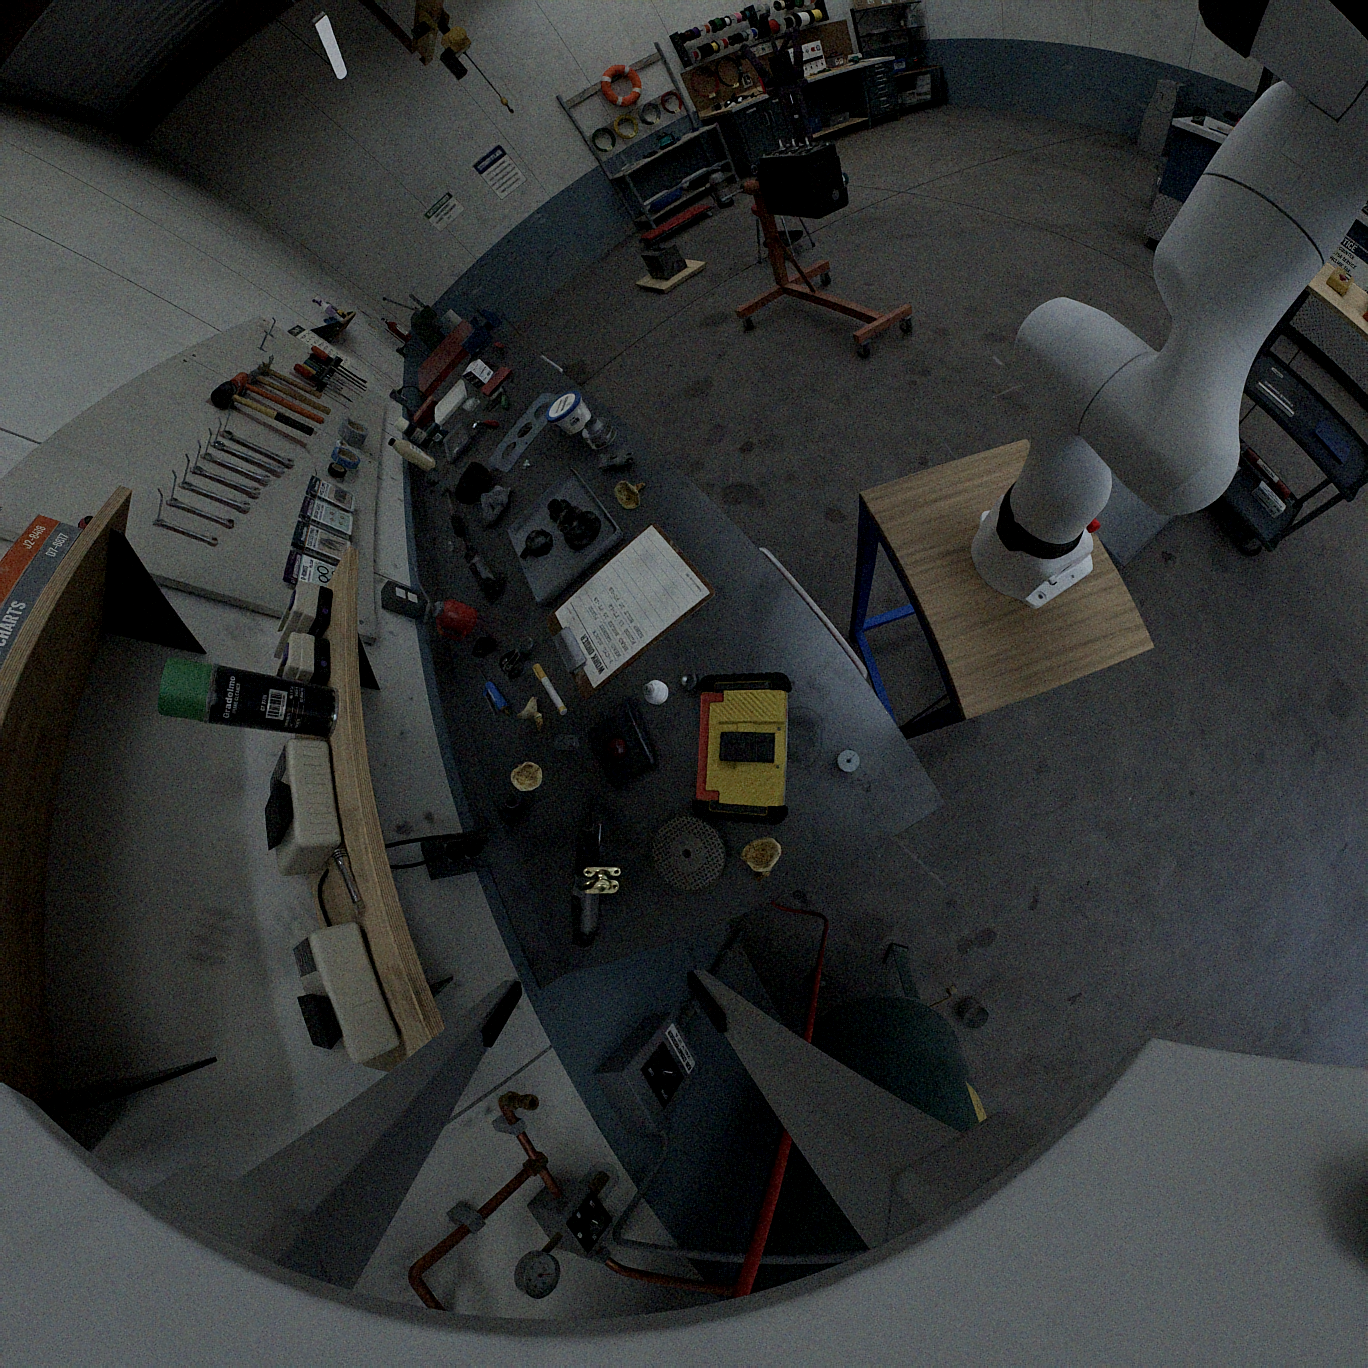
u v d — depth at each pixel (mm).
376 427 1238
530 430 1006
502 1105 352
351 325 1728
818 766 508
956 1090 412
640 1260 272
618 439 807
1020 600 416
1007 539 357
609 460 777
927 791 428
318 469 802
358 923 302
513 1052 467
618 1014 683
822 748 509
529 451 982
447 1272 148
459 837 535
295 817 290
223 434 512
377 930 280
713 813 539
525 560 870
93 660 222
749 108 1293
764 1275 192
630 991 757
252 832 360
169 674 208
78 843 153
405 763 673
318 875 375
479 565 910
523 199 2132
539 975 606
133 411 291
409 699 772
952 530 478
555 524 845
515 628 852
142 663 293
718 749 561
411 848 579
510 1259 198
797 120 1209
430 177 1552
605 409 856
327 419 943
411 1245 156
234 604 467
